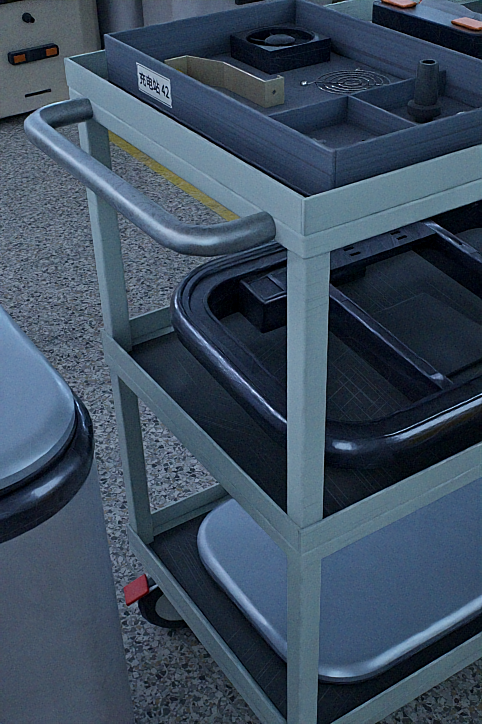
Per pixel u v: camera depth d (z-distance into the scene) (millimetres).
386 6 1113
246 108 808
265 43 1052
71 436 778
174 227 740
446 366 1159
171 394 1134
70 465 764
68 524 779
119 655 942
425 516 1388
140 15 3447
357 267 1313
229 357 1058
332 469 1015
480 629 1259
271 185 737
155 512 1420
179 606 1310
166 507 1428
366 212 745
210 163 809
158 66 919
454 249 1277
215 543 1357
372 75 993
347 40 1051
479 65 898
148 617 1460
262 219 748
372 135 870
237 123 828
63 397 791
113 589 909
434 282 1335
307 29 1071
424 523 1376
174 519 1449
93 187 833
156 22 3162
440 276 1349
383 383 1140
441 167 767
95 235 1119
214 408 1109
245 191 774
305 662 1022
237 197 789
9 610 774
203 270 1192
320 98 955
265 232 749
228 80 979
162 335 1241
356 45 1041
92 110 991
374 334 1119
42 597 789
